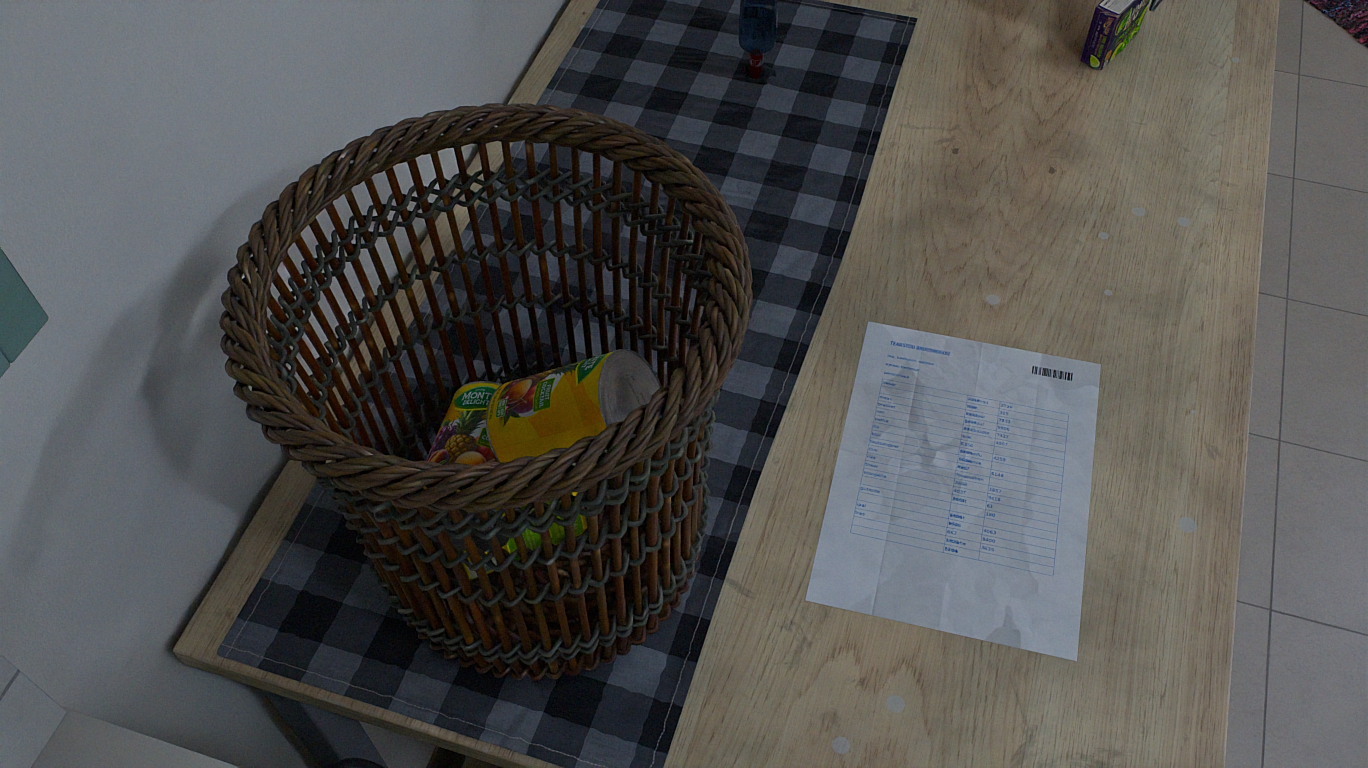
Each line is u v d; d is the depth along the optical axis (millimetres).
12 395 739
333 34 981
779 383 1088
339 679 931
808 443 1051
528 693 922
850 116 1293
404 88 1119
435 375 964
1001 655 933
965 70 1335
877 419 1064
